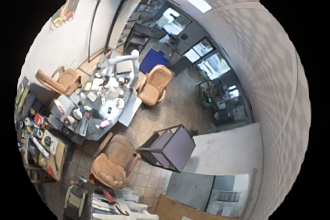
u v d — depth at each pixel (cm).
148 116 250.8
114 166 118.8
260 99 60.3
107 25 134.5
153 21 303.8
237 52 66.6
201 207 259.5
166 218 126.0
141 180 183.4
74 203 36.7
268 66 17.2
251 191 55.1
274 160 24.5
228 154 135.3
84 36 96.6
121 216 49.5
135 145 205.8
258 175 64.4
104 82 97.6
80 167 113.9
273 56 9.3
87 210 69.8
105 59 139.3
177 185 234.7
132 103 188.3
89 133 99.1
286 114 11.9
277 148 22.4
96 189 89.3
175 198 213.4
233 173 106.1
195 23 308.9
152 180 198.8
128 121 172.4
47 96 78.7
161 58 222.9
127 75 154.4
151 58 228.7
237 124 396.3
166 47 253.2
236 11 9.7
